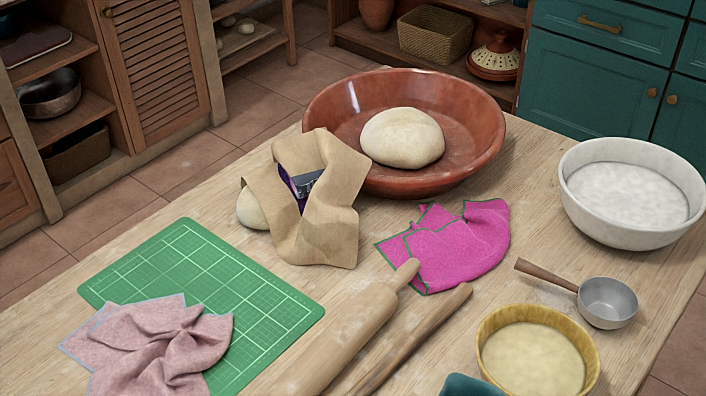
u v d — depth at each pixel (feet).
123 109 8.286
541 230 3.938
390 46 10.685
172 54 9.400
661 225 3.679
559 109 8.577
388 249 3.846
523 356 3.098
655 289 3.571
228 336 3.326
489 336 3.187
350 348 3.164
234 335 3.404
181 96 8.948
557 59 8.221
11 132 7.260
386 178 3.870
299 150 3.967
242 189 4.293
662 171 3.986
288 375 3.009
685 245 3.813
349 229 3.637
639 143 4.020
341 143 3.824
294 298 3.581
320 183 3.662
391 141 4.273
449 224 3.892
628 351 3.274
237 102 10.156
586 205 3.822
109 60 7.840
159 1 8.057
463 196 4.187
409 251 3.820
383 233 3.954
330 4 10.880
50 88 8.376
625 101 7.901
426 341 3.356
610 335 3.351
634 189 3.932
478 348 3.014
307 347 3.347
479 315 3.472
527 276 3.668
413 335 3.286
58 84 8.386
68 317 3.527
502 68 9.559
